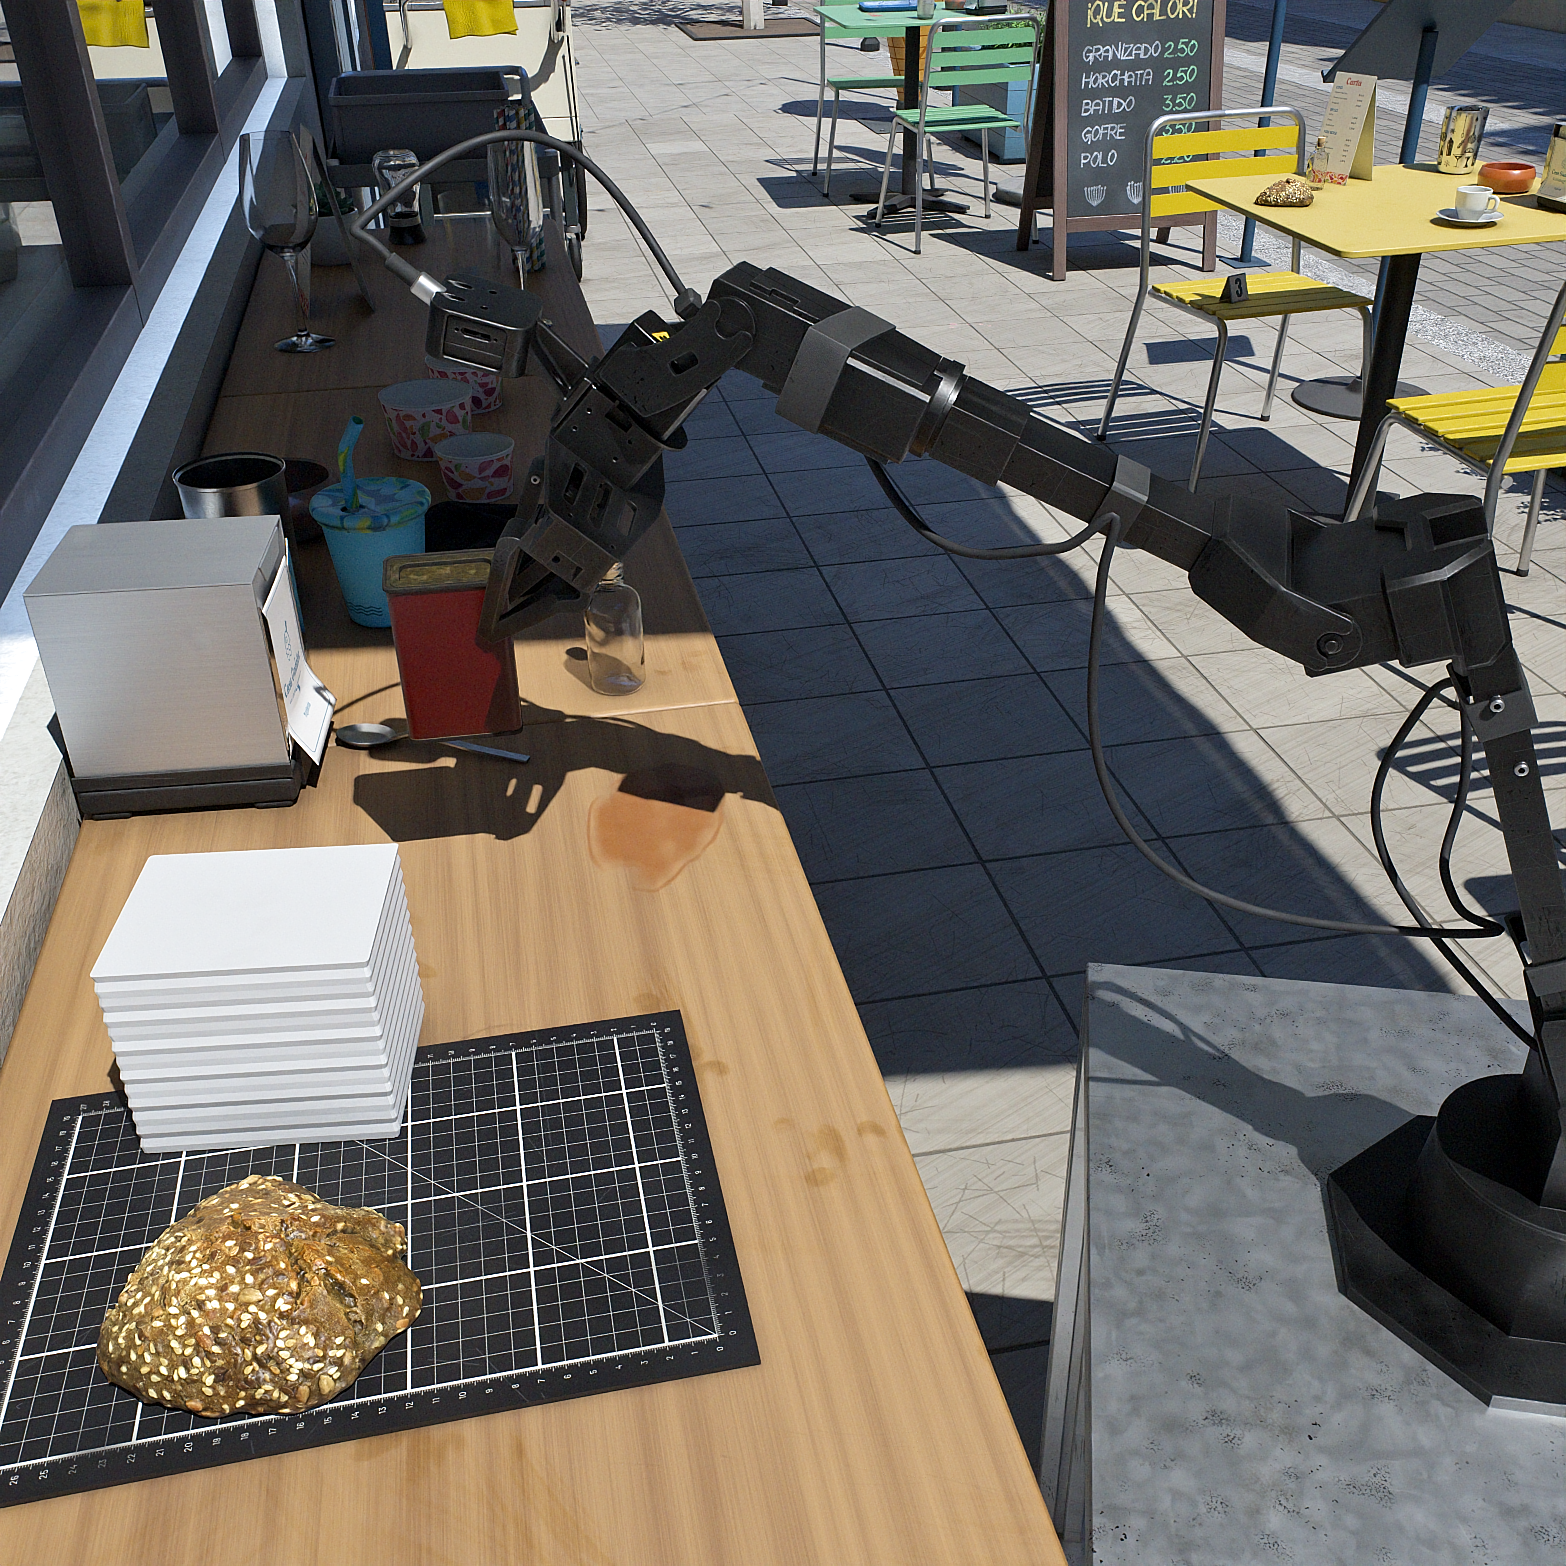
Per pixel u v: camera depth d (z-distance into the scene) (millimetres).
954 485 4025
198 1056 707
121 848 959
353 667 1161
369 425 1627
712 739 1061
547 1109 753
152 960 690
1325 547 746
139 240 1993
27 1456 601
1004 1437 602
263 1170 723
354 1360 616
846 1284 665
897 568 3588
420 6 5279
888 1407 614
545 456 758
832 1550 565
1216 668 3141
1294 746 2875
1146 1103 1010
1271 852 2584
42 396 1456
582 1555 565
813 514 3876
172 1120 724
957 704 3032
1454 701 3008
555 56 5434
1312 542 756
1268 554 708
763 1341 641
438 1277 668
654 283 5821
